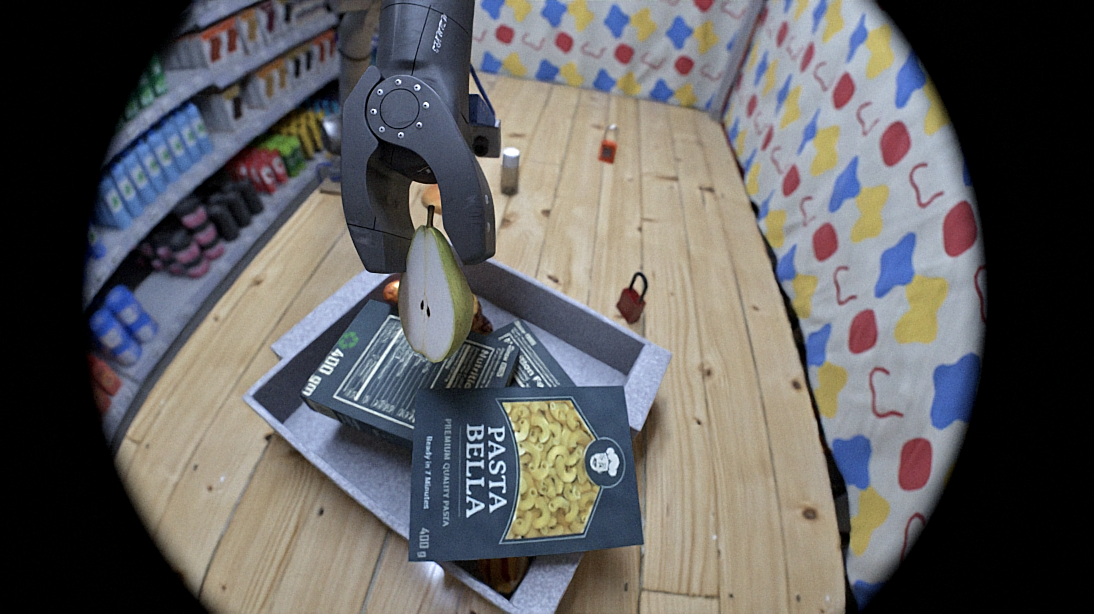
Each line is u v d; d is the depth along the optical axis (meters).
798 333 0.945
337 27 1.887
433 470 0.311
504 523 0.302
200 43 1.139
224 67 1.272
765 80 0.922
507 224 0.765
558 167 0.918
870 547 0.385
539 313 0.562
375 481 0.424
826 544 0.427
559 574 0.317
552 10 1.105
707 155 1.032
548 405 0.348
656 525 0.438
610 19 1.095
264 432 0.463
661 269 0.720
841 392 0.514
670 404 0.542
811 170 0.683
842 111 0.602
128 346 1.047
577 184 0.878
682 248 0.765
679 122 1.153
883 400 0.434
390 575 0.381
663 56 1.150
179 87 1.085
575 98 1.192
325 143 0.708
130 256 1.298
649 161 0.976
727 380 0.576
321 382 0.385
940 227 0.383
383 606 0.362
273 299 0.598
